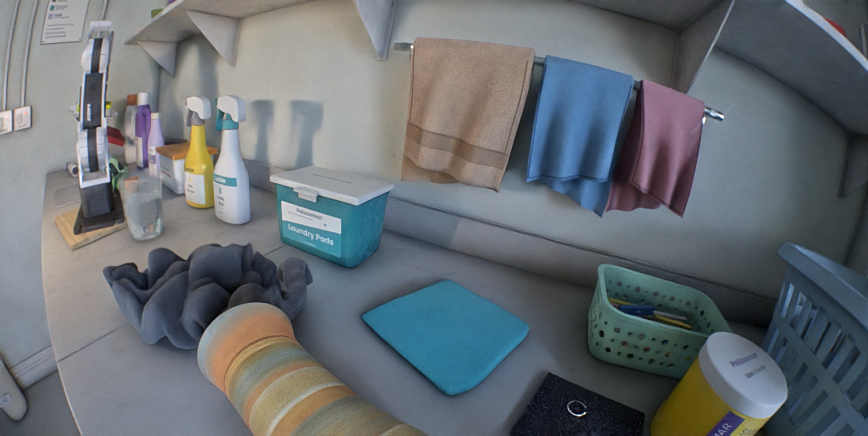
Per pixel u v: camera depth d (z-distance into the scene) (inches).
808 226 11.75
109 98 28.00
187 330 8.48
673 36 14.02
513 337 13.46
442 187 22.91
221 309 9.59
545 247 20.63
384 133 23.46
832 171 9.51
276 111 27.04
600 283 13.98
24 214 14.76
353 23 21.89
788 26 5.59
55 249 9.21
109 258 11.56
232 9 22.11
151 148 25.03
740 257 15.38
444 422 9.11
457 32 19.44
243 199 20.33
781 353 9.16
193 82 32.17
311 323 12.90
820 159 10.13
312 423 5.15
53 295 6.50
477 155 16.86
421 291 16.30
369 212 18.11
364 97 23.27
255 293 9.50
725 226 15.60
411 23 20.34
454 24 19.33
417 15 20.01
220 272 11.38
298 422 5.14
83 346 5.78
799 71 7.86
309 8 22.90
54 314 5.73
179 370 7.78
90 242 11.87
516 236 21.20
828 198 10.16
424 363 11.31
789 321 6.98
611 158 14.78
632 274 15.79
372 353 11.97
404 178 21.48
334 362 10.99
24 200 14.61
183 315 8.58
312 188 16.89
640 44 15.20
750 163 13.75
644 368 11.58
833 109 7.49
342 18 22.09
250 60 26.95
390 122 23.05
